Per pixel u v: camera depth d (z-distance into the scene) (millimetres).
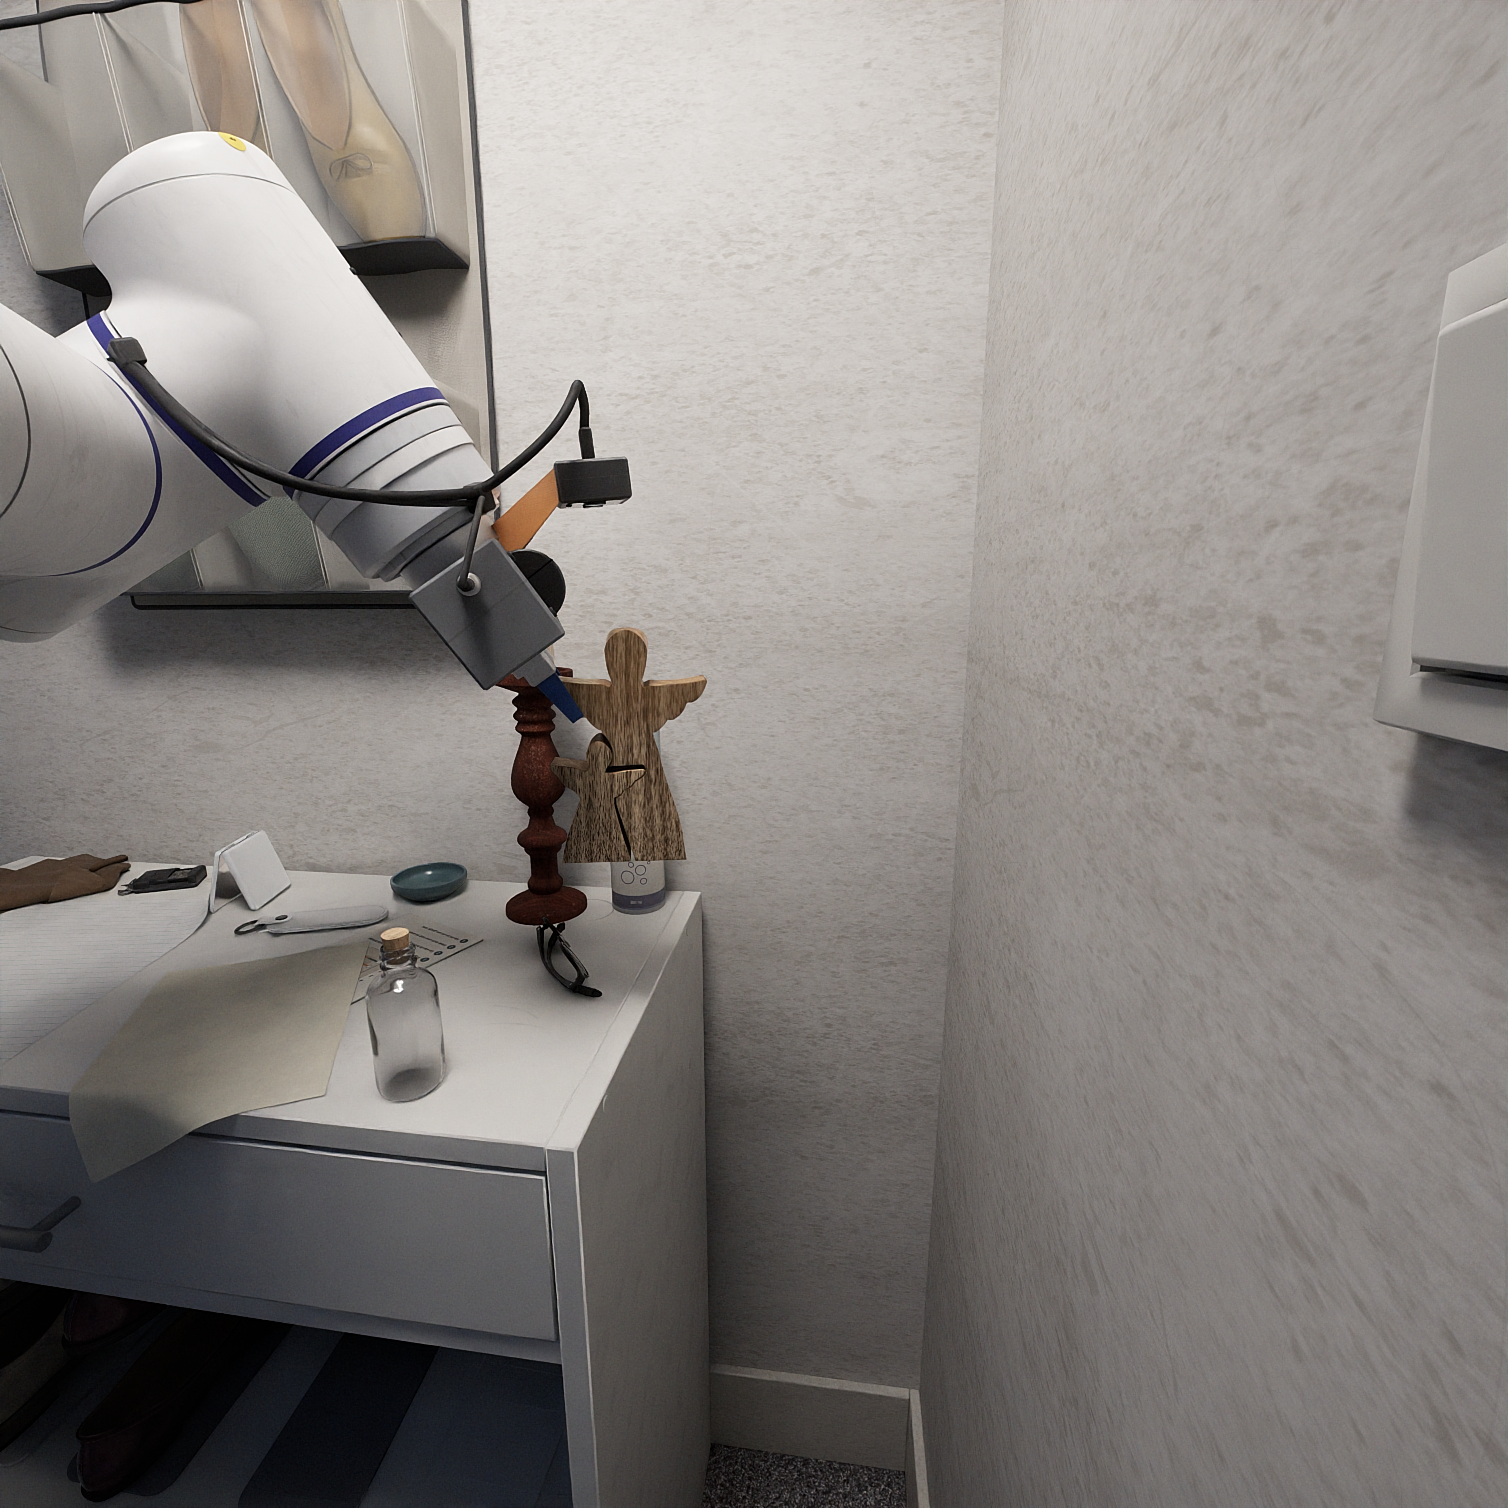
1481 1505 122
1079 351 363
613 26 605
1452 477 115
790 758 718
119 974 579
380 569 399
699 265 635
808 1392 868
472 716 753
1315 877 173
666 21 599
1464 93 134
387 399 363
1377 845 153
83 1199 457
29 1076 455
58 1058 474
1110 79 325
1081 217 364
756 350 644
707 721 721
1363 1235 153
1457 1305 129
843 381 640
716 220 626
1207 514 230
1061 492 389
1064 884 366
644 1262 552
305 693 773
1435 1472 132
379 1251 433
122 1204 454
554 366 669
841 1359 865
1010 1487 432
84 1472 556
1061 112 403
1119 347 309
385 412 362
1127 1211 276
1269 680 194
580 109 621
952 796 705
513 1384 655
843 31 584
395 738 770
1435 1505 132
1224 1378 204
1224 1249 207
